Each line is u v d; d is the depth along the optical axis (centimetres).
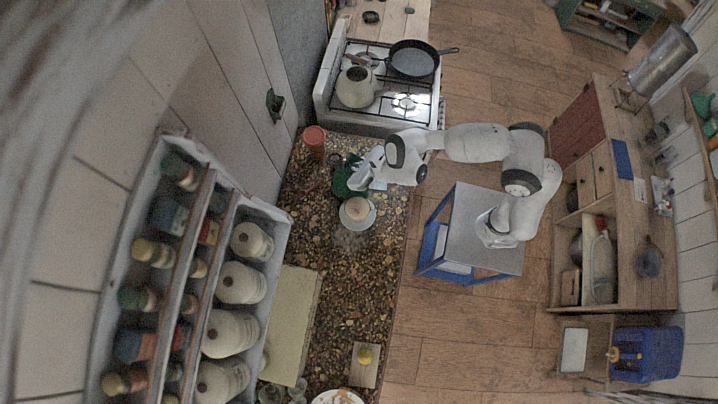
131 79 42.0
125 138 43.6
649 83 135.1
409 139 100.0
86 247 37.7
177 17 48.7
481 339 192.0
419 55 155.1
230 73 73.8
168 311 51.9
